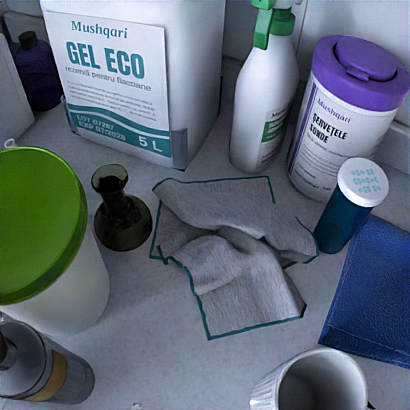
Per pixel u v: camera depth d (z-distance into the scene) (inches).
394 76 12.38
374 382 12.53
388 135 17.68
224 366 13.11
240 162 17.95
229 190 17.81
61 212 9.39
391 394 12.21
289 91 14.67
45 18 13.03
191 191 17.25
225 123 20.52
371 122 12.80
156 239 16.15
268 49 13.28
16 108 17.98
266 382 10.14
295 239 15.46
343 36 13.70
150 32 11.90
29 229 9.04
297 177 17.34
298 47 17.14
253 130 15.84
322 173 15.89
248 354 13.40
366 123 12.87
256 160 17.42
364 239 15.72
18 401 11.72
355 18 14.33
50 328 11.60
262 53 13.46
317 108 13.83
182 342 13.64
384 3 13.10
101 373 12.70
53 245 8.81
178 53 12.66
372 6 13.47
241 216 15.17
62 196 9.68
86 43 13.43
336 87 12.27
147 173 18.33
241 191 17.79
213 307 14.44
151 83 13.95
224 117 20.81
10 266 8.39
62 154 18.97
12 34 25.45
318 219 17.06
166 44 12.29
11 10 24.12
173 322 14.10
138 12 11.41
